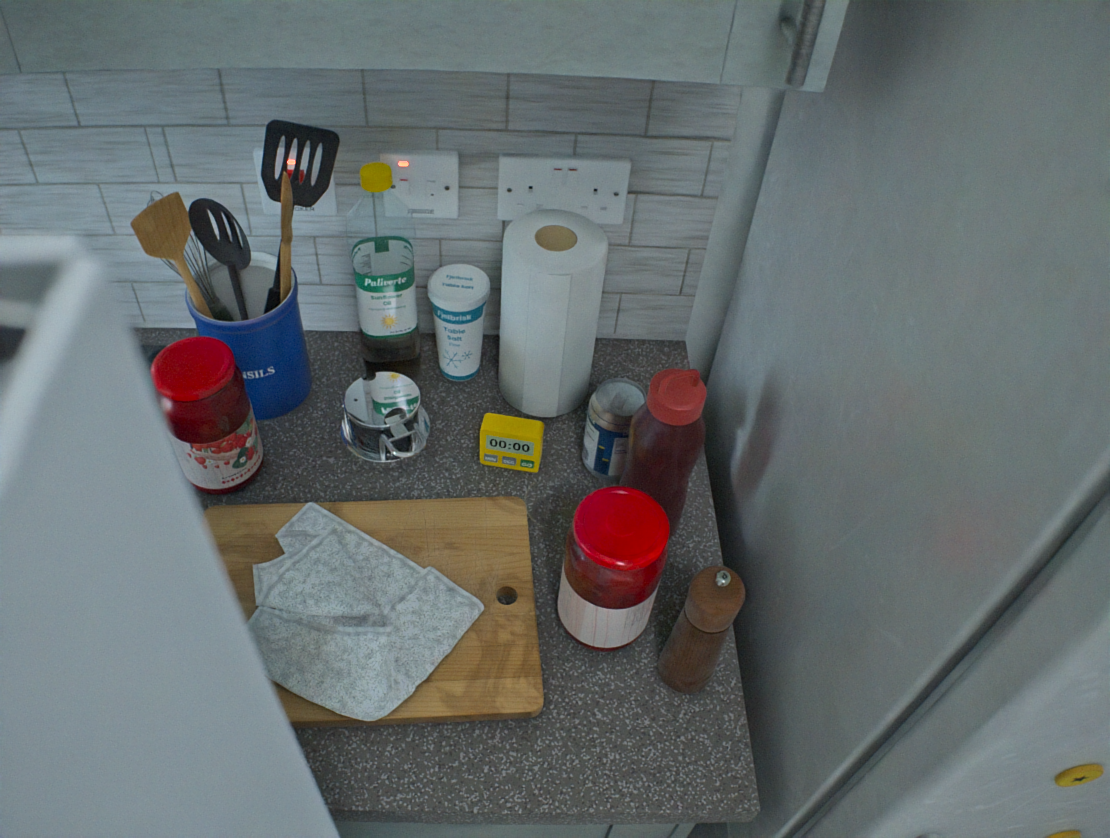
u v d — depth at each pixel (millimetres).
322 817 351
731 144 980
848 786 702
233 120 937
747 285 1008
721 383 1118
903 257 611
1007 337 477
